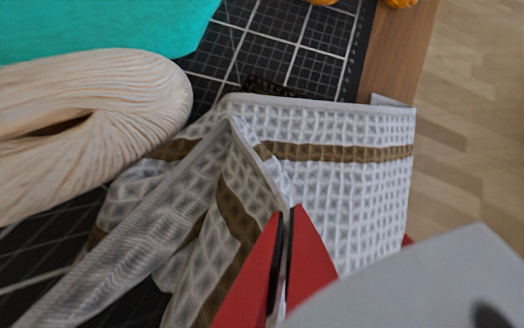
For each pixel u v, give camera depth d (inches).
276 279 3.75
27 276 7.64
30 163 5.99
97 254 6.17
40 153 6.03
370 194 7.81
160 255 6.18
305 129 7.79
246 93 7.68
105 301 6.13
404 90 11.09
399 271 2.14
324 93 10.06
